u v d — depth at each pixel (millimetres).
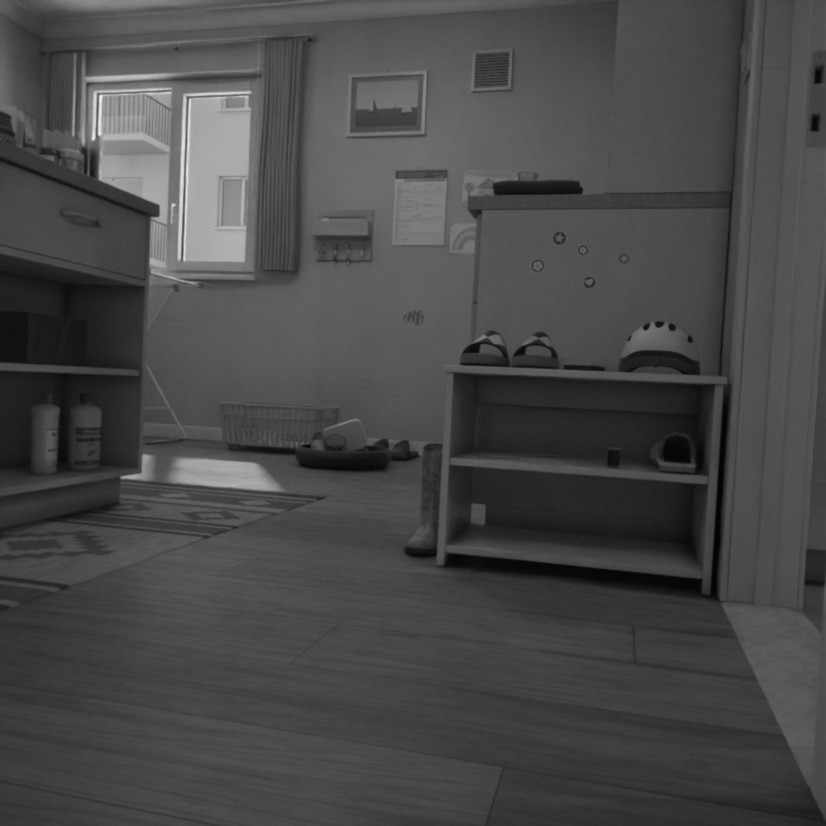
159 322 4787
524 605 1445
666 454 1847
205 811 716
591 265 1931
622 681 1088
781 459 1506
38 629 1187
